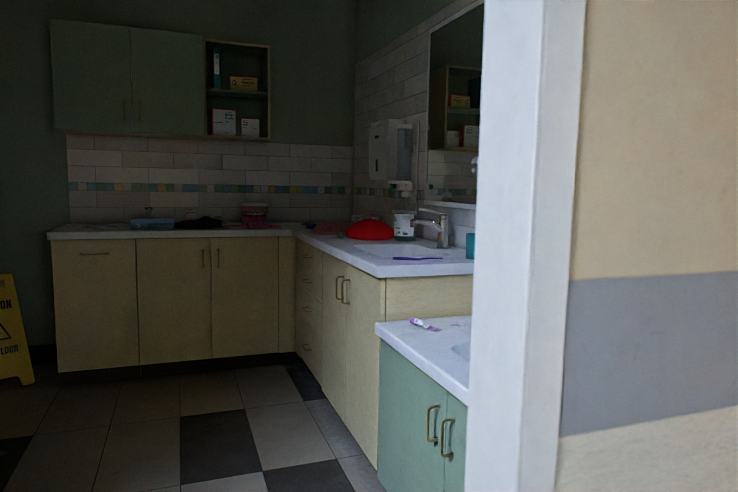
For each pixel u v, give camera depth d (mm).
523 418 700
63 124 2876
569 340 715
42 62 3081
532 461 713
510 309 712
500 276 732
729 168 787
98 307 2843
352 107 3755
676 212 760
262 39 3490
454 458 1361
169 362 3070
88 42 2873
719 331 816
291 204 3676
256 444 2301
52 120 3131
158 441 2309
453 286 1934
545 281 686
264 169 3584
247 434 2390
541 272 682
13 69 3036
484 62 759
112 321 2875
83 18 3126
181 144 3385
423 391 1528
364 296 2002
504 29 711
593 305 723
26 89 3069
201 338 3050
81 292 2806
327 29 3630
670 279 767
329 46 3648
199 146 3424
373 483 2021
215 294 3048
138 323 2941
